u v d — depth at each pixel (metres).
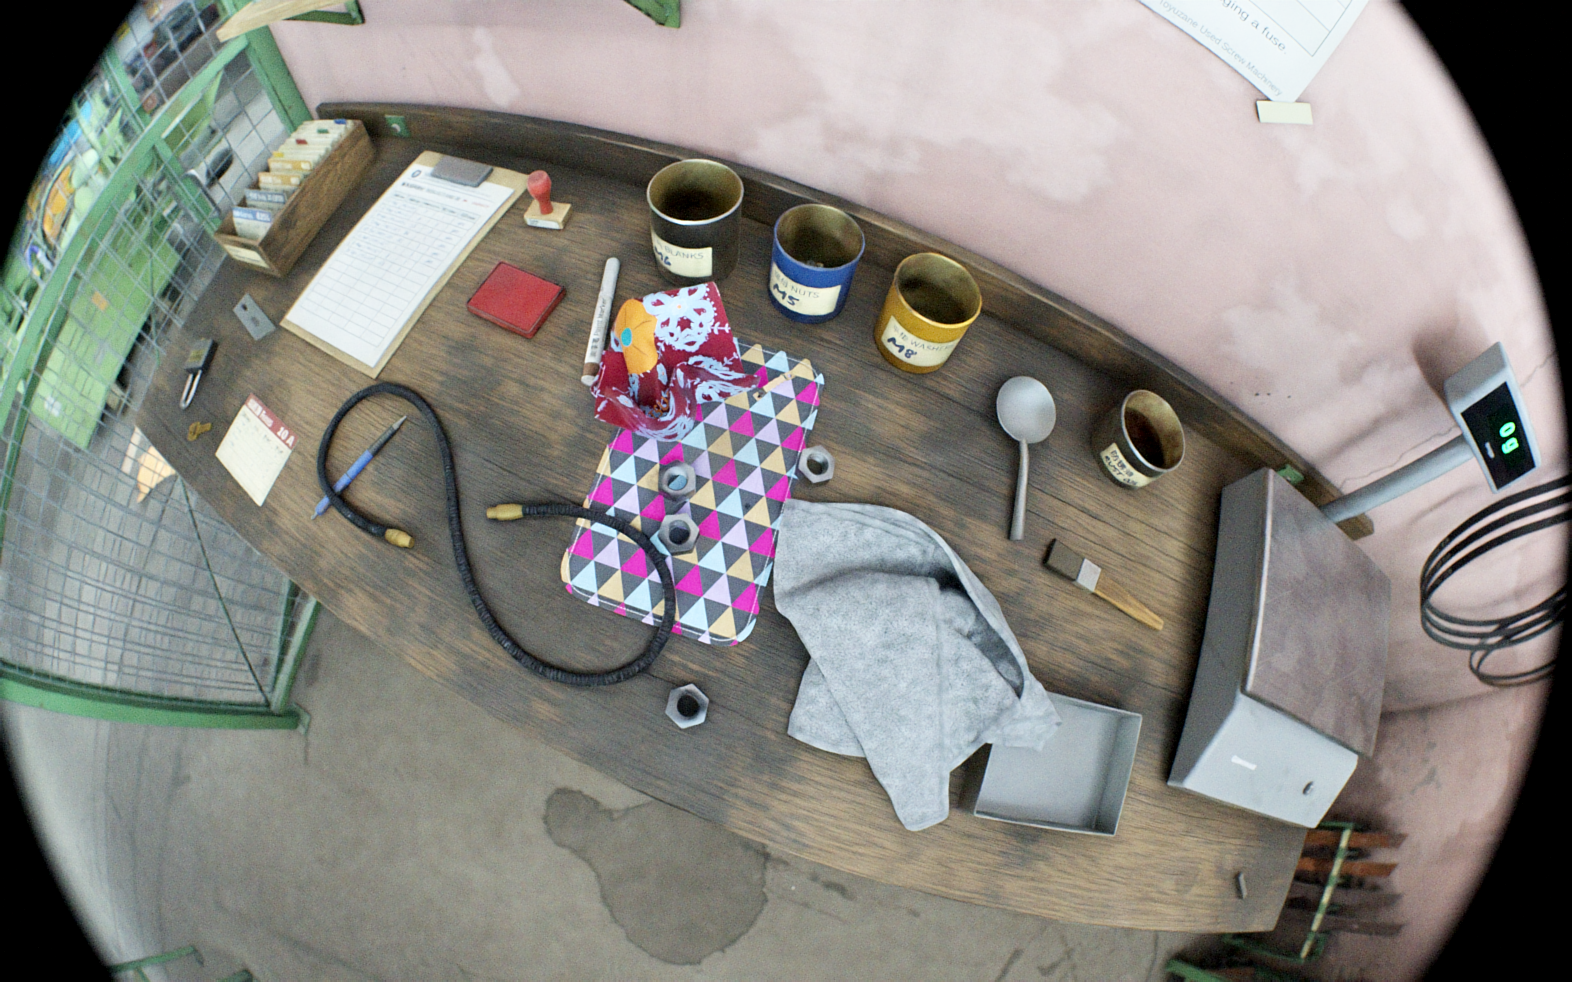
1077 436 0.537
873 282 0.568
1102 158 0.361
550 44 0.438
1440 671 0.615
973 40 0.321
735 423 0.505
